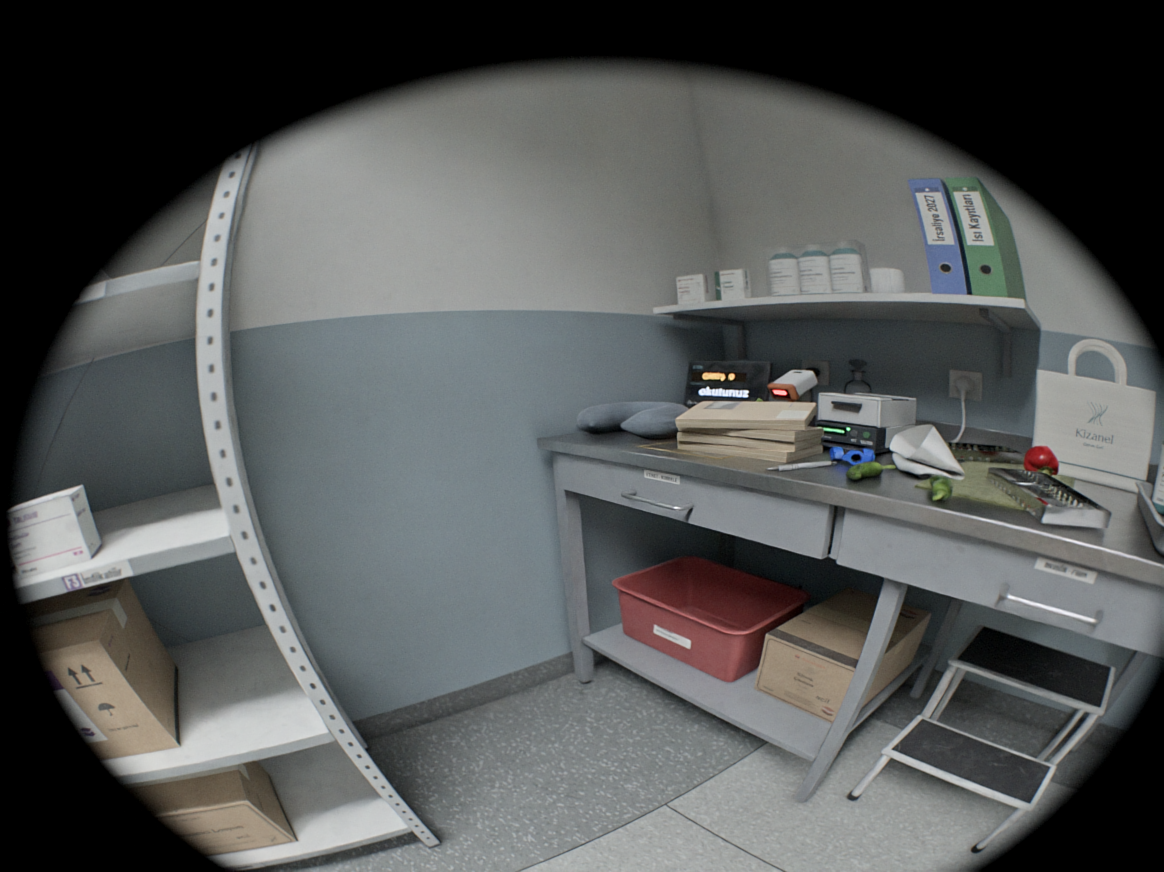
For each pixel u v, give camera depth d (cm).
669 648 123.5
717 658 110.8
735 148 108.1
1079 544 38.3
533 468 122.1
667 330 132.9
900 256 93.2
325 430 90.2
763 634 110.1
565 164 95.8
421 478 106.0
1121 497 54.1
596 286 115.4
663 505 87.0
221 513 55.2
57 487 55.7
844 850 69.7
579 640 136.6
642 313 126.3
